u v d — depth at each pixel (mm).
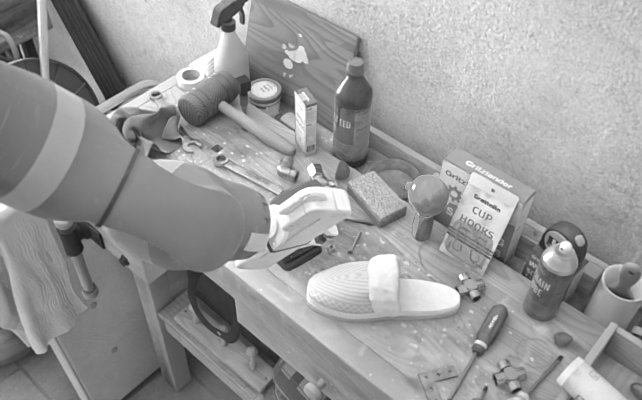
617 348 1107
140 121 1415
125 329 1882
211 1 1718
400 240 1295
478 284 1206
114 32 2162
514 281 1237
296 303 1198
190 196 779
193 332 1668
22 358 2085
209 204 794
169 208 763
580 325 1178
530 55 1175
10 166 672
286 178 1384
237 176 1399
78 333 1762
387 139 1483
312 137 1408
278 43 1567
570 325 1178
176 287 1797
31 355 2092
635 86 1076
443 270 1251
